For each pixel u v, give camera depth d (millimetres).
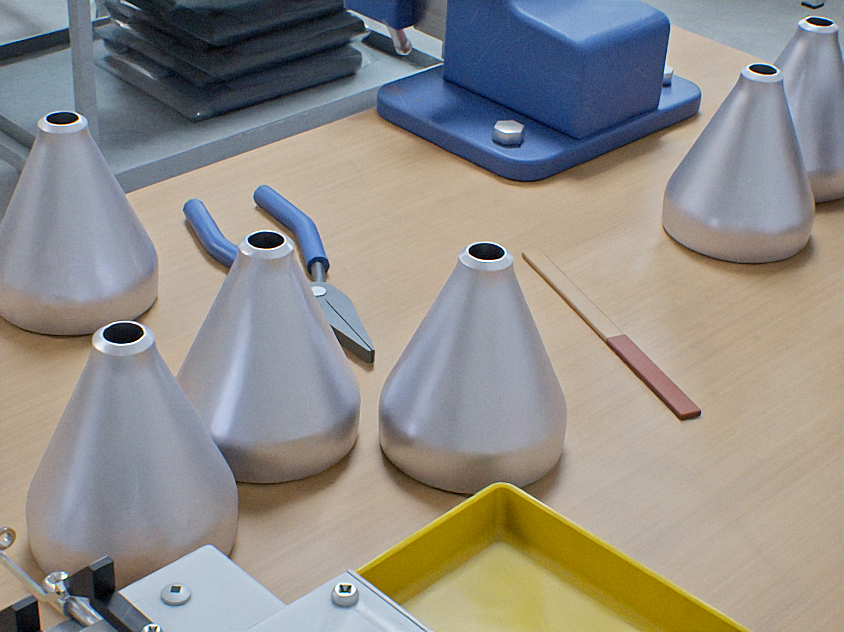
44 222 680
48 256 682
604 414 667
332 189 831
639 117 897
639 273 772
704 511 614
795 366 707
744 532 604
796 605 570
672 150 894
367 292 743
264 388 599
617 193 845
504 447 604
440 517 568
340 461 629
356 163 859
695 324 733
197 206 785
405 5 944
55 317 689
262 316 595
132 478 538
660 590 546
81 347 690
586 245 793
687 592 540
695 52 1024
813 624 562
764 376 699
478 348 597
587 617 555
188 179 833
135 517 540
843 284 773
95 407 535
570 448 645
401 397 616
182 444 547
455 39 905
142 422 536
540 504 577
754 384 693
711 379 694
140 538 541
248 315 595
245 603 495
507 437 604
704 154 782
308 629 435
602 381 688
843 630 560
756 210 772
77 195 680
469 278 594
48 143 675
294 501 606
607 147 882
